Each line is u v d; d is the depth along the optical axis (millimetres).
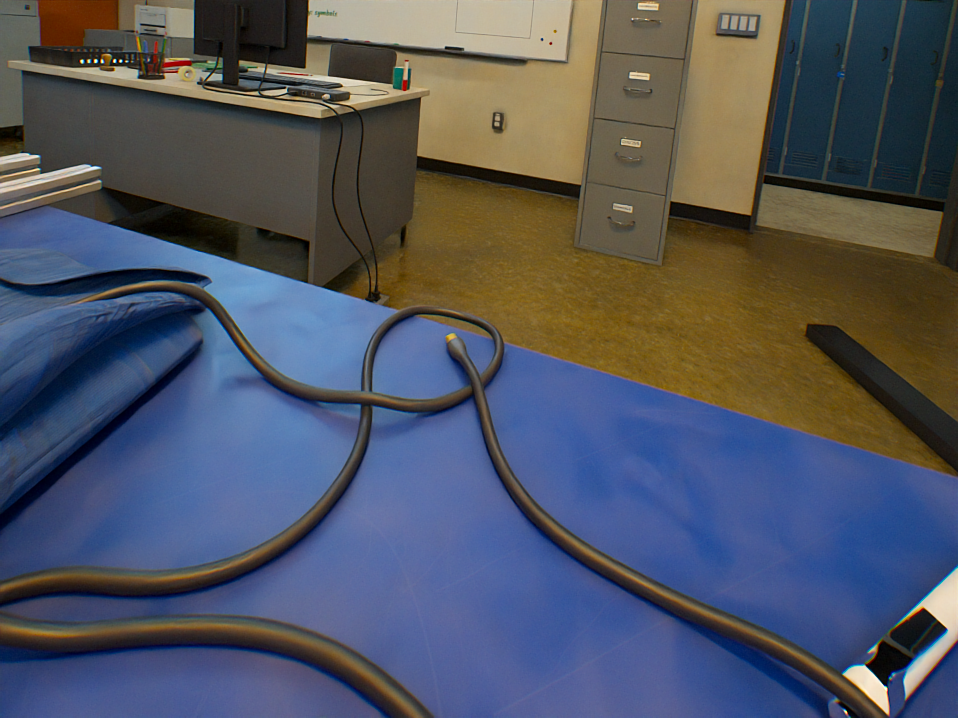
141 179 1647
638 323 1643
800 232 2680
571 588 203
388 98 1705
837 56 3447
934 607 196
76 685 161
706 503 246
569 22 2824
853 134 3459
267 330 353
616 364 1418
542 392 315
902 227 2924
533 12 2894
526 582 203
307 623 183
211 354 323
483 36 3011
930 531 242
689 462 270
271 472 243
